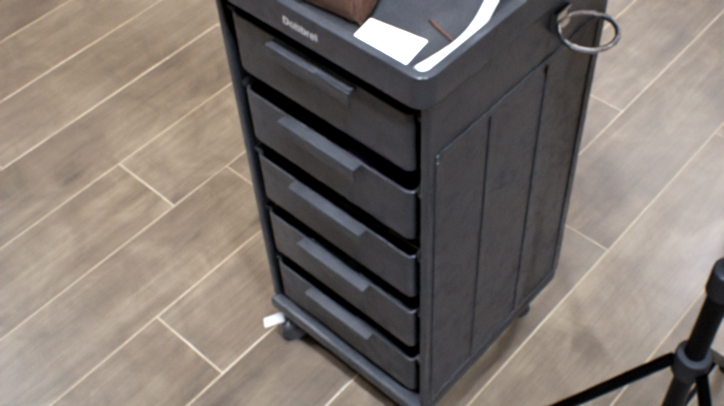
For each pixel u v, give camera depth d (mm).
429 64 1024
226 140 2137
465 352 1557
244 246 1937
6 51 2376
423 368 1454
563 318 1789
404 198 1179
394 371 1542
